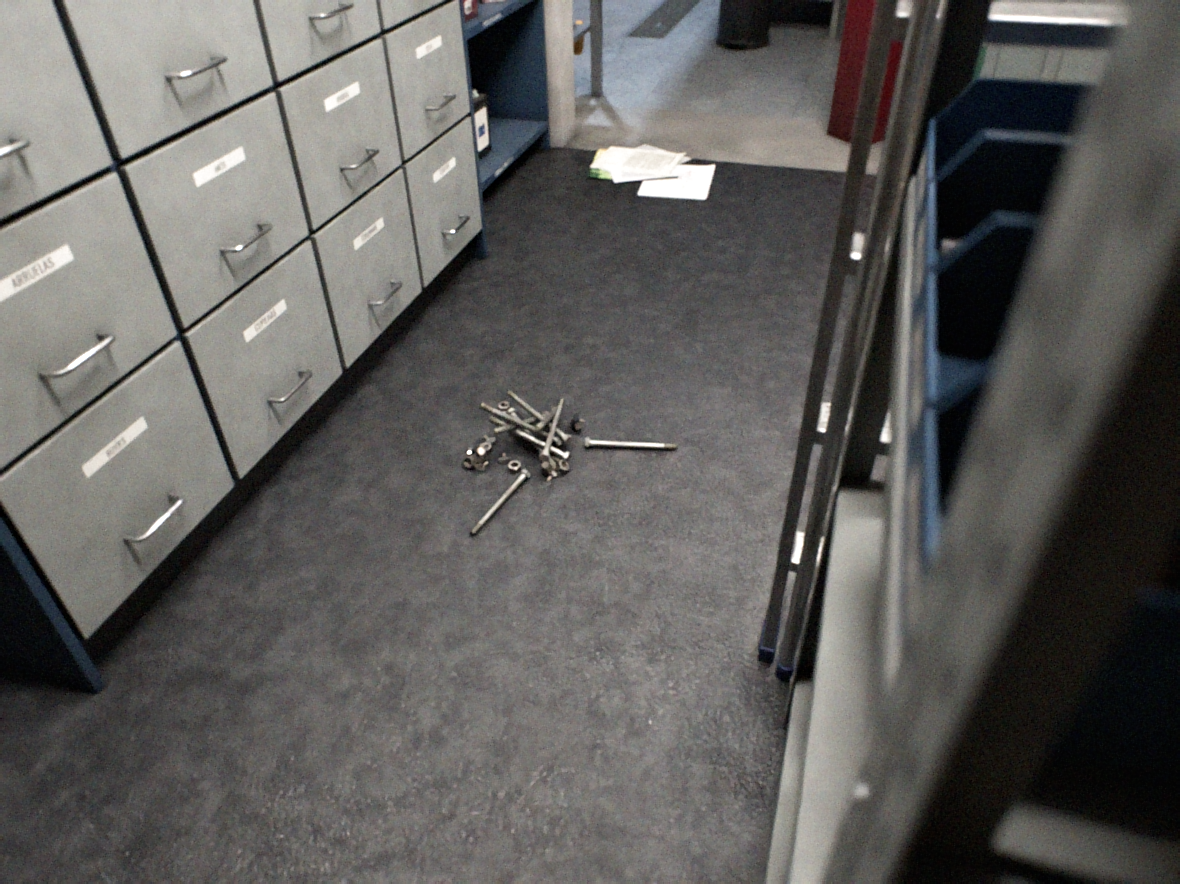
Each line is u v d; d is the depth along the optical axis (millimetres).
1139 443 158
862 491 894
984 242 432
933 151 591
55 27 994
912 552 324
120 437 1198
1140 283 115
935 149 654
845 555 823
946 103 669
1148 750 268
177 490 1328
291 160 1472
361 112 1628
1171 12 124
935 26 686
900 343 498
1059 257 160
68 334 1086
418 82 1812
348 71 1564
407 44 1743
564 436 1648
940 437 361
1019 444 164
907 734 225
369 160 1684
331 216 1594
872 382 840
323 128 1522
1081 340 137
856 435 883
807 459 1011
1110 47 152
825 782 640
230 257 1349
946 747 181
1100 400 124
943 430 358
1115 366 120
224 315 1360
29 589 1102
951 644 192
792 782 1001
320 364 1646
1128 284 120
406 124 1795
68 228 1059
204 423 1360
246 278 1395
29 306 1026
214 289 1327
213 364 1356
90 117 1061
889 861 218
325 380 1673
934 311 420
